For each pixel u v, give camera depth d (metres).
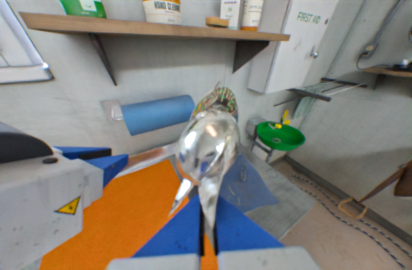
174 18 0.348
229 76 0.721
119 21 0.257
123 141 0.605
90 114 0.489
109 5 0.380
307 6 0.559
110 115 0.519
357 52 1.099
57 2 0.334
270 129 1.013
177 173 0.658
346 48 1.144
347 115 1.258
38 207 0.065
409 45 0.898
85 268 0.374
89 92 0.456
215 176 0.090
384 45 0.980
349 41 1.119
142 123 0.453
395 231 1.201
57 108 0.435
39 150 0.079
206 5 0.500
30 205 0.062
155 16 0.335
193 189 0.588
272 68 0.653
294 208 0.527
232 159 0.100
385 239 1.185
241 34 0.400
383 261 1.063
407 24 0.883
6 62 0.356
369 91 1.103
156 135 0.677
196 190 0.584
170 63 0.539
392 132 1.061
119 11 0.396
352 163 1.326
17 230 0.060
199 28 0.334
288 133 0.958
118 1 0.385
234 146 0.098
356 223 1.289
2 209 0.055
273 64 0.643
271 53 0.635
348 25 1.059
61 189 0.072
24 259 0.065
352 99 1.200
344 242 1.162
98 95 0.473
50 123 0.445
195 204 0.080
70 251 0.404
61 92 0.421
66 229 0.079
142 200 0.538
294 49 0.656
